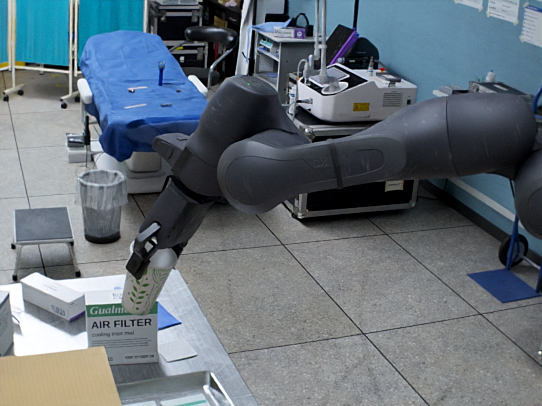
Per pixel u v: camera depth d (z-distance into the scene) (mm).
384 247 4561
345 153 1024
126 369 1658
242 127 1135
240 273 4140
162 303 1938
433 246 4617
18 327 1773
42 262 4086
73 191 5051
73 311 1824
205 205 1209
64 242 3900
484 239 4760
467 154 1016
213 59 8651
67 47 6799
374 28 6018
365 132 1034
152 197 5044
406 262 4391
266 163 1044
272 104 1133
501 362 3459
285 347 3494
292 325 3678
